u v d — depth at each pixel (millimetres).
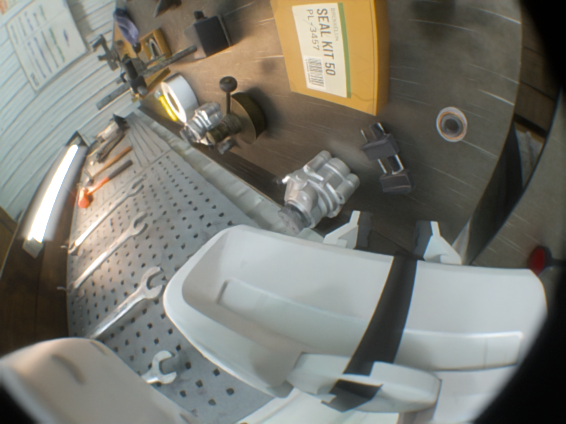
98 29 1572
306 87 218
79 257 542
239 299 85
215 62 390
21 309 242
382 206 279
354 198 325
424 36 107
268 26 231
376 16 109
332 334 62
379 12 110
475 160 125
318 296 77
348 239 121
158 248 465
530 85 195
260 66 301
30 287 323
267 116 380
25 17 851
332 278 83
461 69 97
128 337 309
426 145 169
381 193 267
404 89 156
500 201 206
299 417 189
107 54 1374
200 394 212
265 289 86
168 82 572
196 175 632
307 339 63
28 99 1342
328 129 280
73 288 387
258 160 542
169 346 284
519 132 329
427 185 192
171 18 390
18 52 1002
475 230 275
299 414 194
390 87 167
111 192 778
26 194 1635
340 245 109
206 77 465
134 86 260
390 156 205
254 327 69
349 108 227
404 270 72
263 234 119
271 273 93
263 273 94
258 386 61
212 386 221
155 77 588
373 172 258
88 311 408
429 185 190
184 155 853
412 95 152
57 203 751
